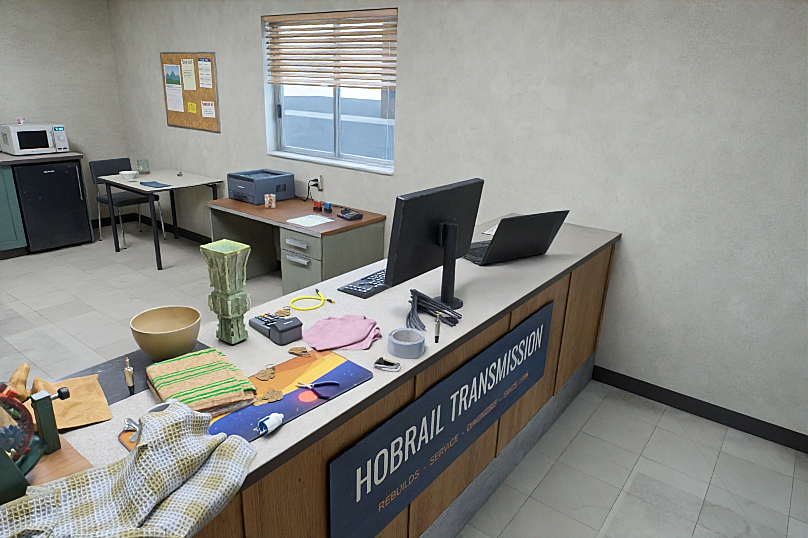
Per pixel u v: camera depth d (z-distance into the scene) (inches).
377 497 61.34
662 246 113.53
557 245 107.08
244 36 176.94
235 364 59.21
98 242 220.23
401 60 142.00
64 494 39.42
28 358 131.07
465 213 78.71
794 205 97.98
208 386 51.21
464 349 71.94
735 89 99.17
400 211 65.81
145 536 36.07
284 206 164.24
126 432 47.27
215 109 195.01
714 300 109.93
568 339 108.50
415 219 68.52
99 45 224.52
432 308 72.69
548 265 95.09
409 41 139.11
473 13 126.63
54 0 208.48
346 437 54.93
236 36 179.34
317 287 81.57
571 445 106.40
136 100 227.59
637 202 114.45
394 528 67.65
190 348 59.00
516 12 120.39
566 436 109.03
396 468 63.27
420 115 142.53
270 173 176.88
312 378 56.72
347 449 54.76
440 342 65.80
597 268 113.51
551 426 112.05
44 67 210.85
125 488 39.25
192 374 53.42
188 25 193.63
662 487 96.05
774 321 104.34
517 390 89.88
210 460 43.45
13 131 193.60
